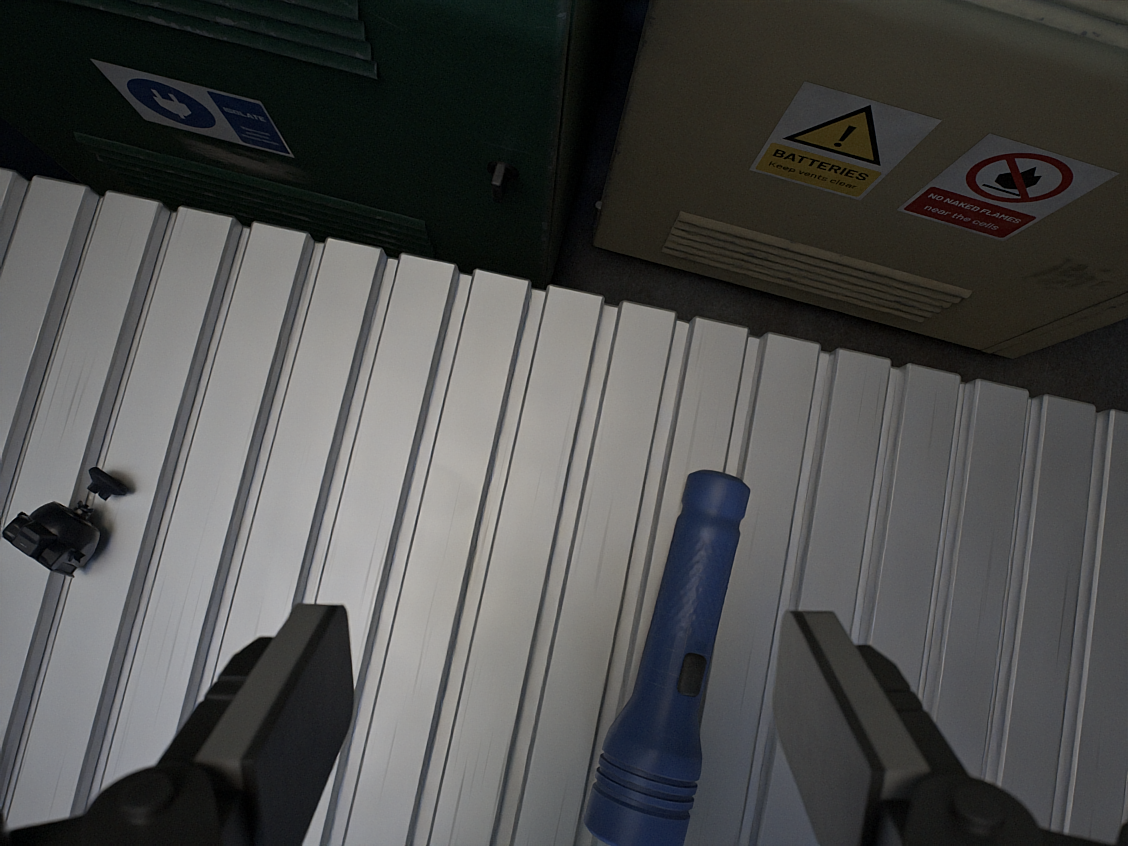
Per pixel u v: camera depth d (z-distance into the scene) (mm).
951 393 393
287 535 363
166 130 752
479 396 378
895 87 612
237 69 599
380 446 371
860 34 565
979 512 386
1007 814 77
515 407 390
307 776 102
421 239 873
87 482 368
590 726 360
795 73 627
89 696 348
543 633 376
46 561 322
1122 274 802
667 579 349
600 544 372
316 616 113
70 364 367
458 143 633
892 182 747
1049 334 997
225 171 820
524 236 797
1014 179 690
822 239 901
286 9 500
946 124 640
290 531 363
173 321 373
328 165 741
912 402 391
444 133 622
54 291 372
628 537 373
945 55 563
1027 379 1193
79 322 370
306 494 366
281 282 379
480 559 379
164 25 548
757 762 374
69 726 345
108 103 721
